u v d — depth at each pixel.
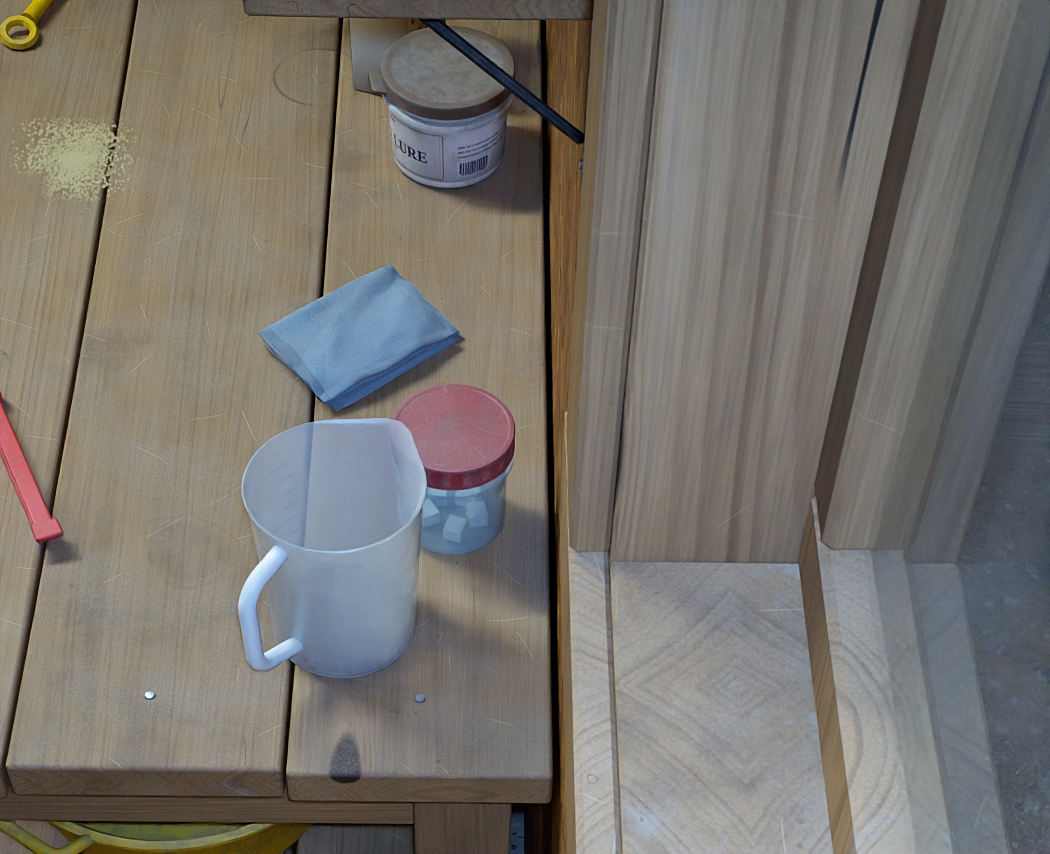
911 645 0.755
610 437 0.795
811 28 0.645
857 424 0.728
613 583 0.835
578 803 0.776
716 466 0.799
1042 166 0.686
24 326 1.592
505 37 1.823
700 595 0.830
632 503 0.816
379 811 1.447
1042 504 2.577
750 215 0.702
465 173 1.682
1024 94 0.618
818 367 0.757
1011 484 2.603
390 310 1.572
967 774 0.775
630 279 0.732
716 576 0.836
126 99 1.766
